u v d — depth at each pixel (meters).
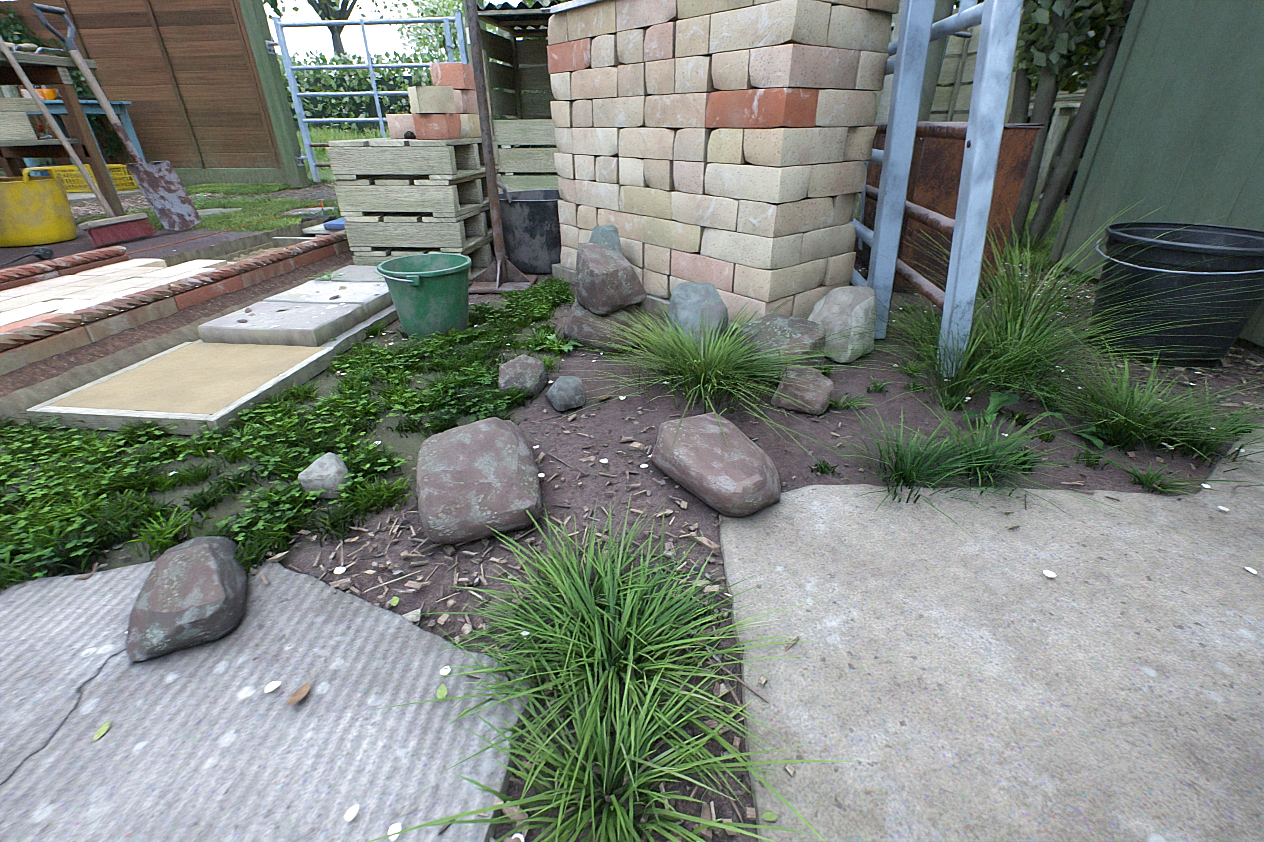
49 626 0.627
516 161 3.824
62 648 0.600
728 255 1.376
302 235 2.708
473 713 0.531
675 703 0.547
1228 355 1.316
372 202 1.832
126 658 0.588
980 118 0.983
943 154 1.617
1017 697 0.541
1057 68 1.983
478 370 1.220
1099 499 0.818
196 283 1.458
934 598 0.654
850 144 1.323
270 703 0.542
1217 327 1.187
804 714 0.527
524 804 0.440
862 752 0.495
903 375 1.230
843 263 1.454
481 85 1.639
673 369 1.192
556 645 0.546
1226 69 1.412
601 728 0.489
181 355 1.271
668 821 0.440
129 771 0.486
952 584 0.673
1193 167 1.494
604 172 1.658
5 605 0.655
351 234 1.886
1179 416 0.948
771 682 0.557
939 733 0.510
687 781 0.482
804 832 0.411
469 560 0.731
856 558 0.714
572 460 0.939
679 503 0.820
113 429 1.028
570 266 1.952
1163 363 1.255
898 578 0.683
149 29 4.639
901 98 1.176
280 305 1.489
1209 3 1.470
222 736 0.513
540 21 3.747
